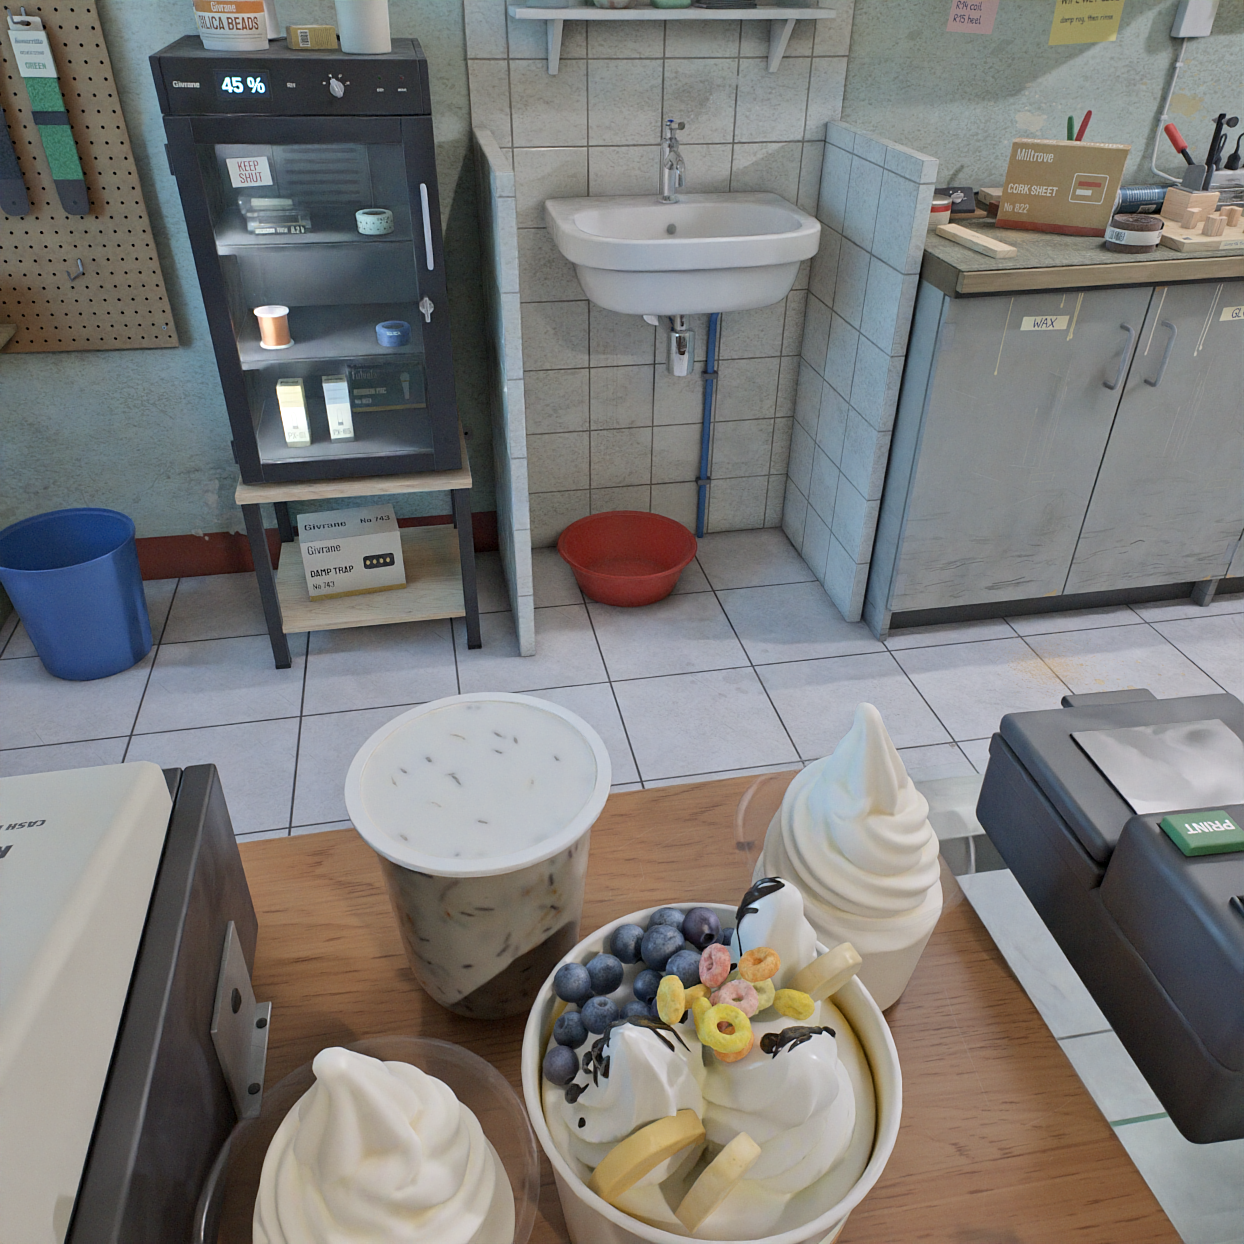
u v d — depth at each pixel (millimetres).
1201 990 356
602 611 2327
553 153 2082
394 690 2073
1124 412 2018
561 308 2253
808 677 2127
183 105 1571
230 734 1953
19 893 284
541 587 2411
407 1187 264
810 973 313
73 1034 263
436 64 1967
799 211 2037
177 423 2233
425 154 1669
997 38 2145
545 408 2370
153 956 322
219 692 2061
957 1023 418
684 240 1834
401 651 2187
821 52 2083
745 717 2014
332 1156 255
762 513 2642
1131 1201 362
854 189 2052
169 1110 302
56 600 1963
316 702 2037
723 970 311
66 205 1940
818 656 2191
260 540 1964
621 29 1990
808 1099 285
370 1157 263
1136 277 1821
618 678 2116
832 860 377
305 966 437
